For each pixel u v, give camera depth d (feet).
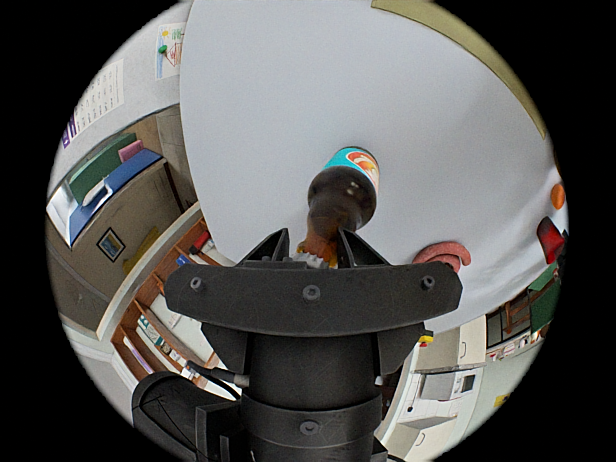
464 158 0.481
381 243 1.072
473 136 0.384
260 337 0.180
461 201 0.619
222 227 1.856
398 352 0.168
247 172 1.113
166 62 0.481
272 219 1.362
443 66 0.244
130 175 4.162
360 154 0.609
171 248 3.486
